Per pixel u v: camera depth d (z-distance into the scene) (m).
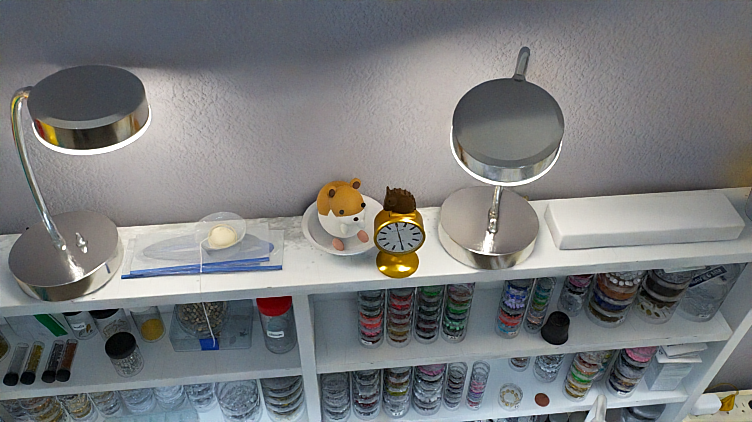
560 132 0.513
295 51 0.619
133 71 0.617
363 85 0.654
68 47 0.593
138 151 0.685
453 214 0.714
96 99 0.515
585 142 0.738
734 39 0.659
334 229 0.692
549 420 1.005
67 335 0.824
